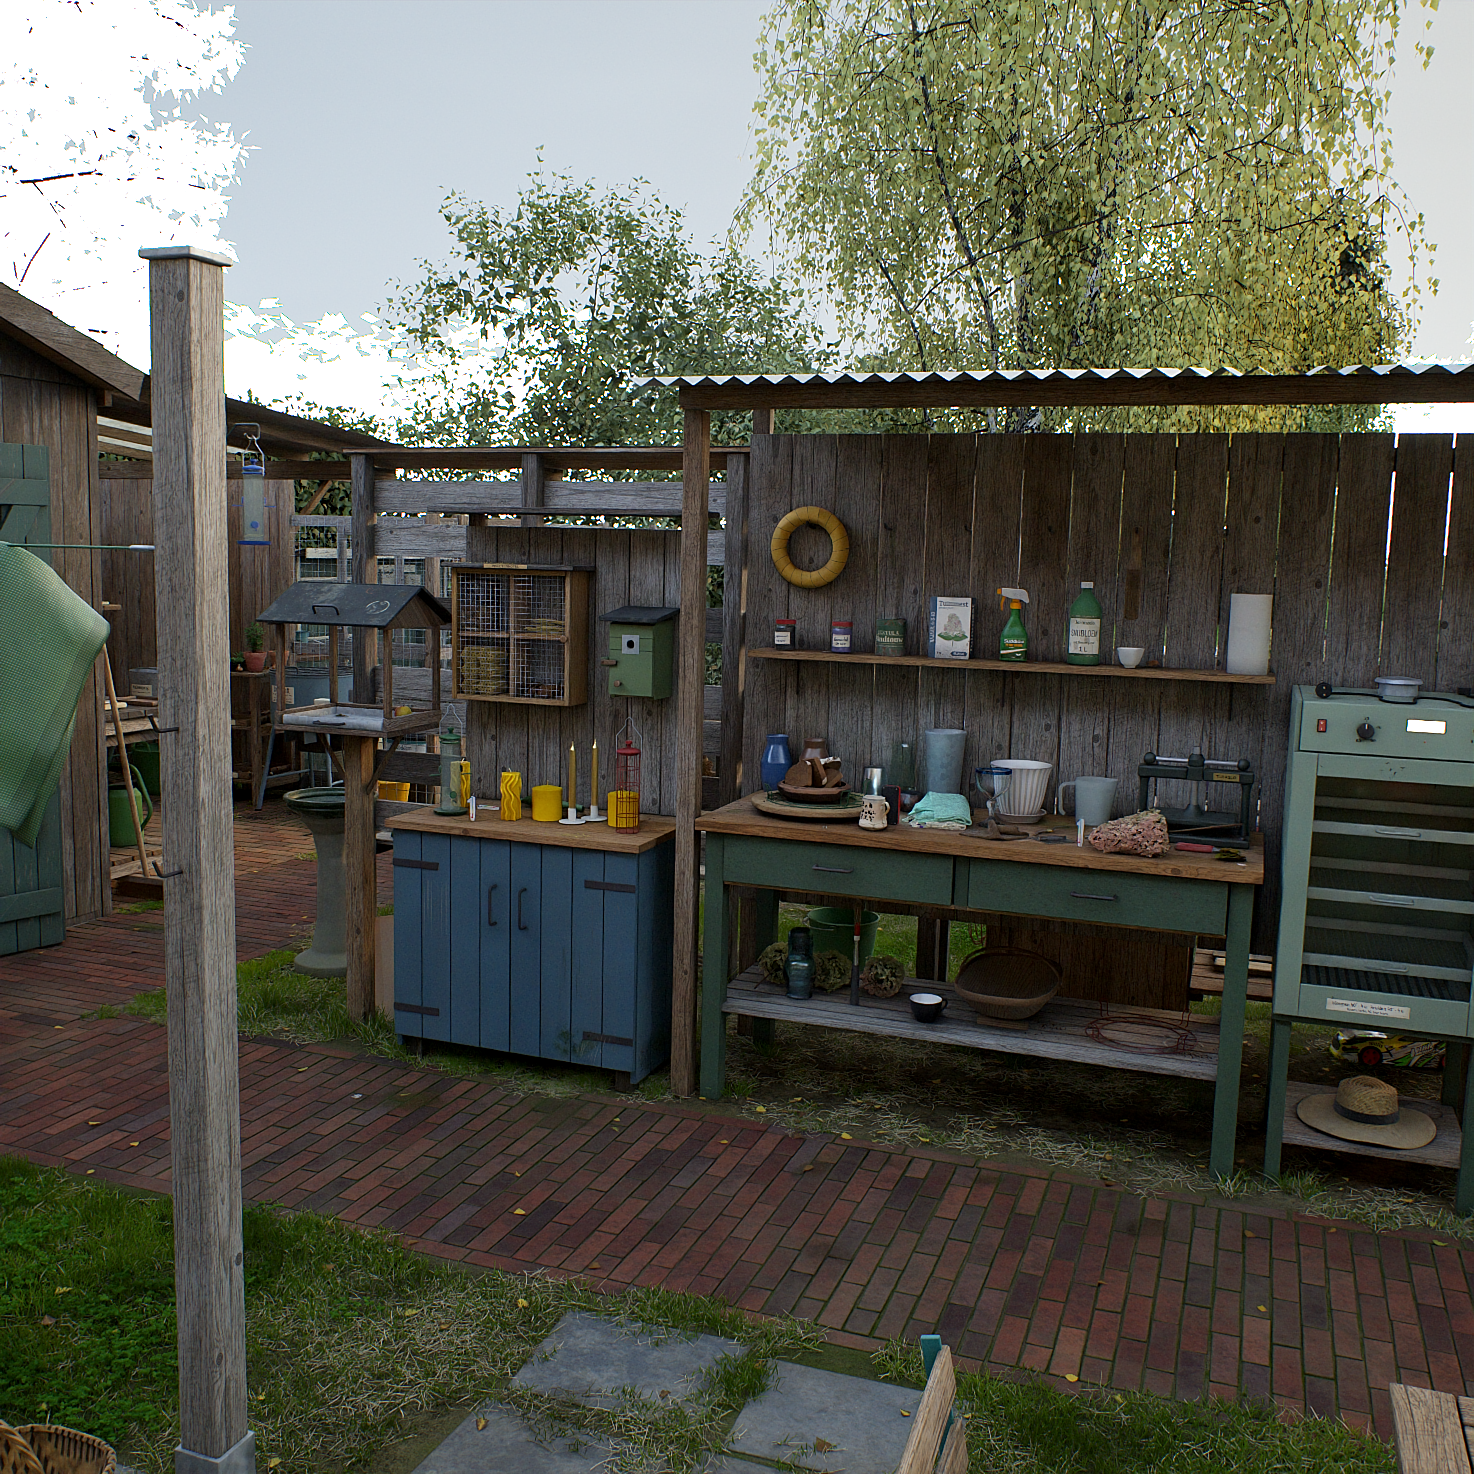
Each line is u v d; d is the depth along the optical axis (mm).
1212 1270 3403
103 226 23279
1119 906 3885
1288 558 4172
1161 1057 4005
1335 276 29808
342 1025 4871
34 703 2376
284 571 9445
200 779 2245
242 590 9642
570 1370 2925
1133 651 4210
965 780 4581
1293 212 15571
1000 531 4456
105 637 2480
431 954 4582
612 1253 3420
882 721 4656
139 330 23802
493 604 4816
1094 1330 3127
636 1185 3791
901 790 4500
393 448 5839
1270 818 4269
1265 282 15505
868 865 4123
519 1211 3617
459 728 5968
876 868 4116
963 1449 1583
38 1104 4219
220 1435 2391
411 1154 3945
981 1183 3853
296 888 6929
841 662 4682
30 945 5749
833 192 17189
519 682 4722
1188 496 4250
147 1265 3298
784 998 4445
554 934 4415
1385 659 4110
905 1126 4215
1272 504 4171
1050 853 3911
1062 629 4422
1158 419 15080
